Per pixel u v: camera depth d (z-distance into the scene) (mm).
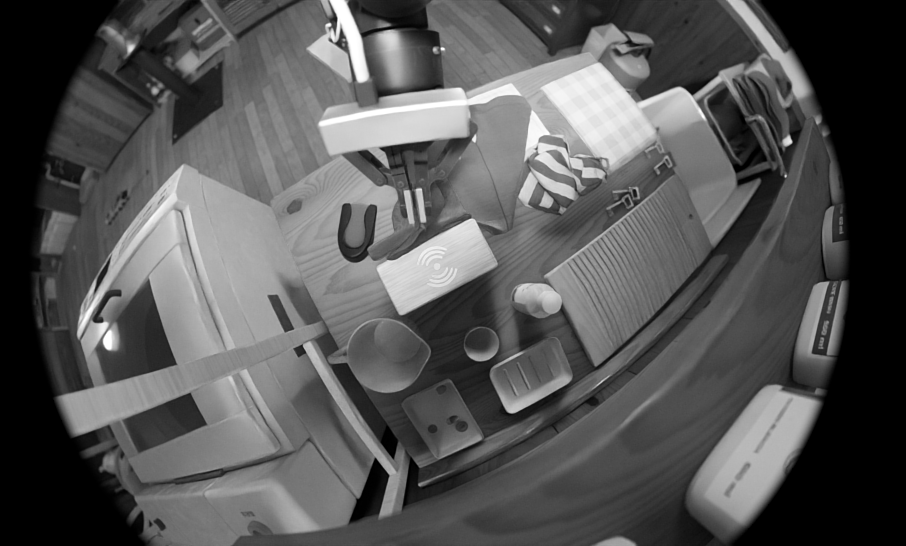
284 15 1465
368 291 451
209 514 203
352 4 155
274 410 299
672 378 82
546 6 1152
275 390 327
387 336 445
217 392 269
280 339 311
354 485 336
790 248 85
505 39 1424
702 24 653
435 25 1432
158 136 1387
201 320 277
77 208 1295
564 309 435
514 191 438
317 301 449
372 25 158
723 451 67
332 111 158
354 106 158
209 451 259
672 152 851
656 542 71
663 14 824
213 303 302
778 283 83
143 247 284
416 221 275
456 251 385
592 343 427
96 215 1339
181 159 1363
